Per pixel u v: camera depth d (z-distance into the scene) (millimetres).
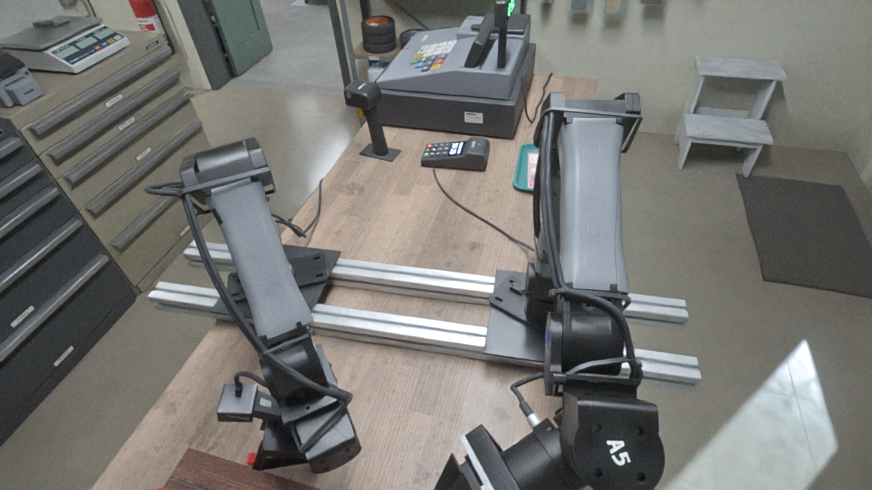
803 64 2493
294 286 528
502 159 1259
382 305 926
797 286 2048
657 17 2540
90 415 1791
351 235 1076
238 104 3543
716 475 1523
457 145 1246
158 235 2251
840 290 2013
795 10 2349
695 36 2548
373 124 1236
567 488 393
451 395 782
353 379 813
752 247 2226
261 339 505
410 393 789
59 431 1751
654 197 2523
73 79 1782
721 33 2505
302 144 3092
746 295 2028
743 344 1859
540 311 784
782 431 1611
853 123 2612
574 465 338
